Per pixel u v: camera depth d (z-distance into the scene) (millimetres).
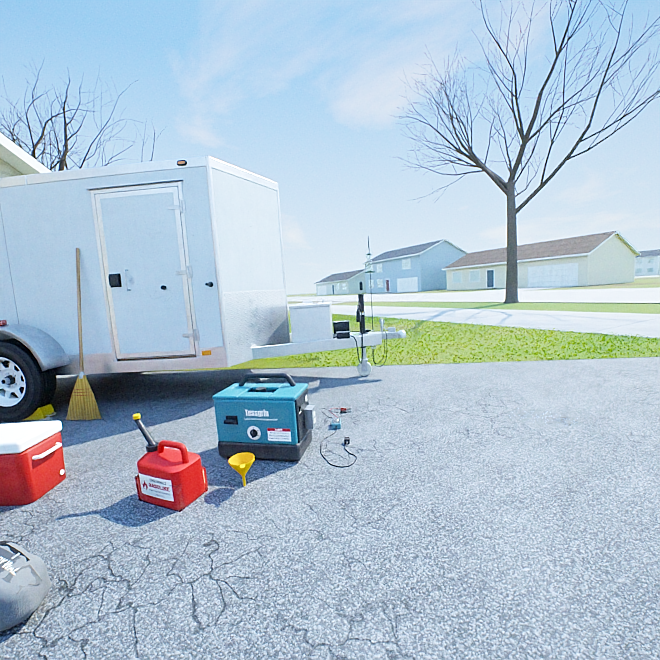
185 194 2595
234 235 2820
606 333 4972
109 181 2602
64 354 2779
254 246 3036
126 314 2732
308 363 4299
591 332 5185
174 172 2576
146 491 1486
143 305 2717
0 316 2782
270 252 3233
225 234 2732
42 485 1588
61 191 2626
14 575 915
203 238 2634
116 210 2625
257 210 3065
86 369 2809
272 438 1791
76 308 2747
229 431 1843
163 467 1438
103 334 2767
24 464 1500
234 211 2815
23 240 2689
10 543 1008
